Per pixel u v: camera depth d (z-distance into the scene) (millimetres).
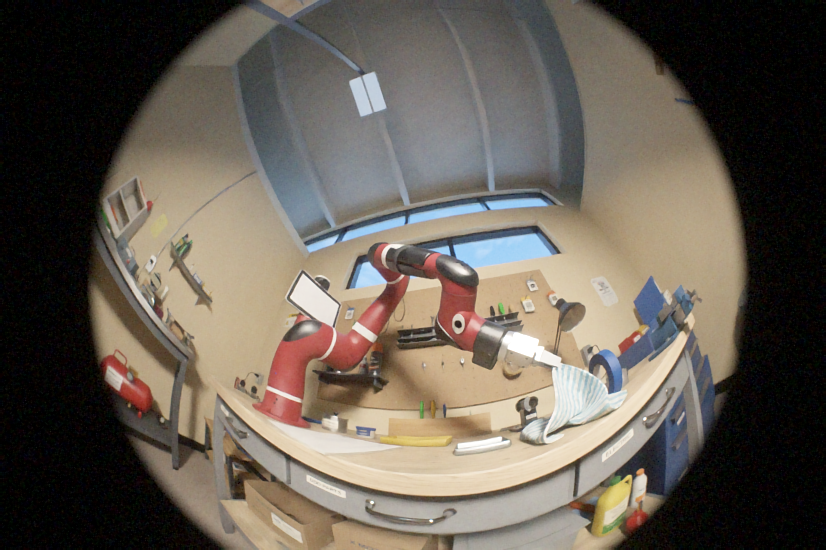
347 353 579
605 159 756
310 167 2104
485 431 495
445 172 2453
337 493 119
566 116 1277
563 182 2262
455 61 1026
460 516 77
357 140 2029
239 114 528
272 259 1597
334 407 821
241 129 703
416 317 1142
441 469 144
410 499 119
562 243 1292
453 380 813
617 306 717
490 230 1768
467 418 555
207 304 703
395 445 335
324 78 1082
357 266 1877
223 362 734
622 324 619
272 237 1602
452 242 1762
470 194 2425
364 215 2734
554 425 151
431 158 2295
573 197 1877
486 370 803
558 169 1891
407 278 766
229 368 777
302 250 2146
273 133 1569
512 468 104
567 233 1366
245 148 908
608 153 662
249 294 1228
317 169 2282
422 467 158
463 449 222
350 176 2452
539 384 657
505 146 2035
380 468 142
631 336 425
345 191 2634
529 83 1051
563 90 864
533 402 372
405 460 198
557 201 1879
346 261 1867
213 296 784
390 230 2102
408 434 552
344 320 1261
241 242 1149
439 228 1871
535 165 2169
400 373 903
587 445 73
